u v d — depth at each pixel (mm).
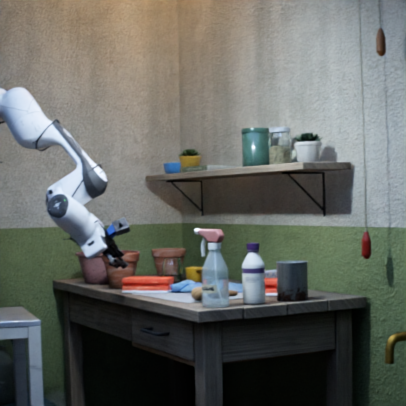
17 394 2940
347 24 2664
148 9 3624
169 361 3591
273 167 2708
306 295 2534
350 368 2604
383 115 2528
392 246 2506
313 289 2858
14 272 3367
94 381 3507
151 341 2681
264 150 2937
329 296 2621
